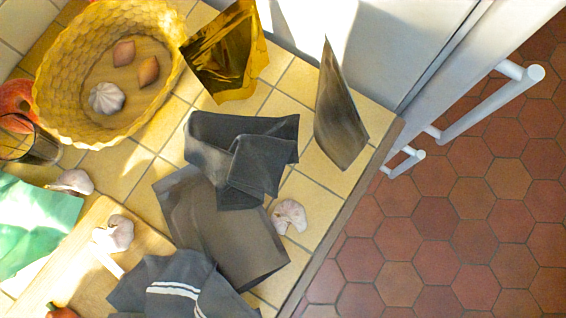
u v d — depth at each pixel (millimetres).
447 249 1561
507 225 1577
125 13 716
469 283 1538
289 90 733
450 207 1590
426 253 1559
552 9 381
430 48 531
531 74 531
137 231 667
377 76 675
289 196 698
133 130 647
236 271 613
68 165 710
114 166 710
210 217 653
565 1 367
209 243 635
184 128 718
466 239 1568
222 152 676
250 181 664
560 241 1564
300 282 671
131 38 746
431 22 486
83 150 715
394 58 599
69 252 661
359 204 1595
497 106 626
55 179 706
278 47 749
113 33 734
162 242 663
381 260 1555
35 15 721
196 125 701
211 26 568
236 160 661
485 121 1653
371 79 696
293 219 652
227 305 572
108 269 656
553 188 1602
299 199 697
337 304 1526
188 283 641
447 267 1549
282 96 731
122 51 709
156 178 705
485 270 1546
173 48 714
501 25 430
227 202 660
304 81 736
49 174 708
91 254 661
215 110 727
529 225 1576
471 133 1645
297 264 677
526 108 1662
